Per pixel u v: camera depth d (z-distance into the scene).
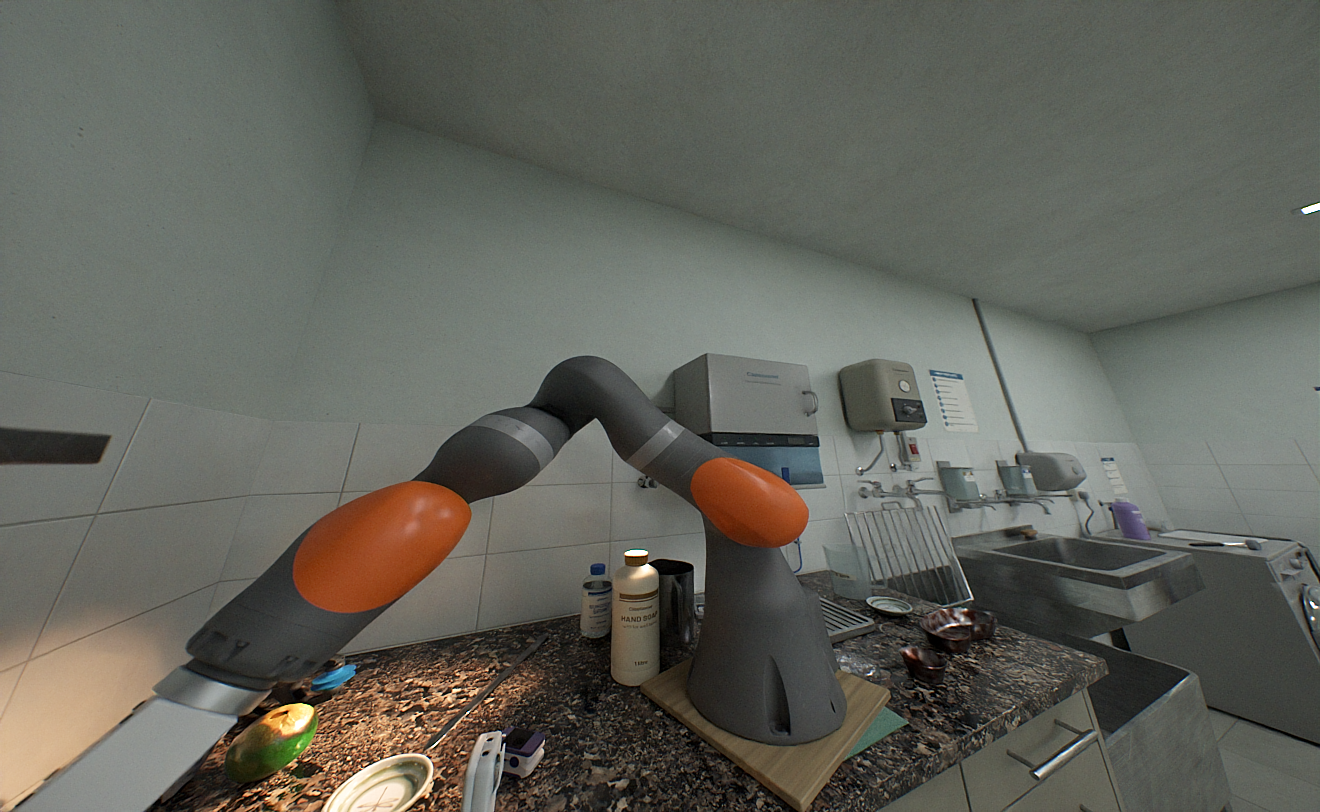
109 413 0.441
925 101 1.017
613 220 1.288
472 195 1.094
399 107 1.018
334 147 0.853
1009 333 2.342
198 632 0.261
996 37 0.864
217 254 0.572
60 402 0.392
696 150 1.169
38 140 0.354
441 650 0.699
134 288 0.457
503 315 1.021
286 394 0.776
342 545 0.308
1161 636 1.615
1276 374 2.188
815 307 1.605
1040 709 0.542
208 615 0.636
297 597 0.279
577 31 0.843
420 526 0.345
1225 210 1.482
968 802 0.490
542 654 0.681
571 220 1.214
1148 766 0.714
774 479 0.572
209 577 0.630
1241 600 1.453
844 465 1.376
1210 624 1.509
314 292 0.845
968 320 2.164
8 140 0.334
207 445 0.590
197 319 0.551
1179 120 1.082
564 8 0.800
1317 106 1.043
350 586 0.297
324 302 0.855
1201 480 2.378
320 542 0.309
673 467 0.587
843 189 1.344
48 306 0.377
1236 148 1.183
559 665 0.643
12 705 0.383
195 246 0.533
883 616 0.830
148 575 0.517
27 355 0.365
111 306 0.434
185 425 0.546
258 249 0.656
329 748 0.460
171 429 0.524
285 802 0.387
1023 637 0.726
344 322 0.859
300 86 0.712
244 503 0.693
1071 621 1.174
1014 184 1.329
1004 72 0.942
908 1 0.794
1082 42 0.876
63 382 0.393
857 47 0.882
